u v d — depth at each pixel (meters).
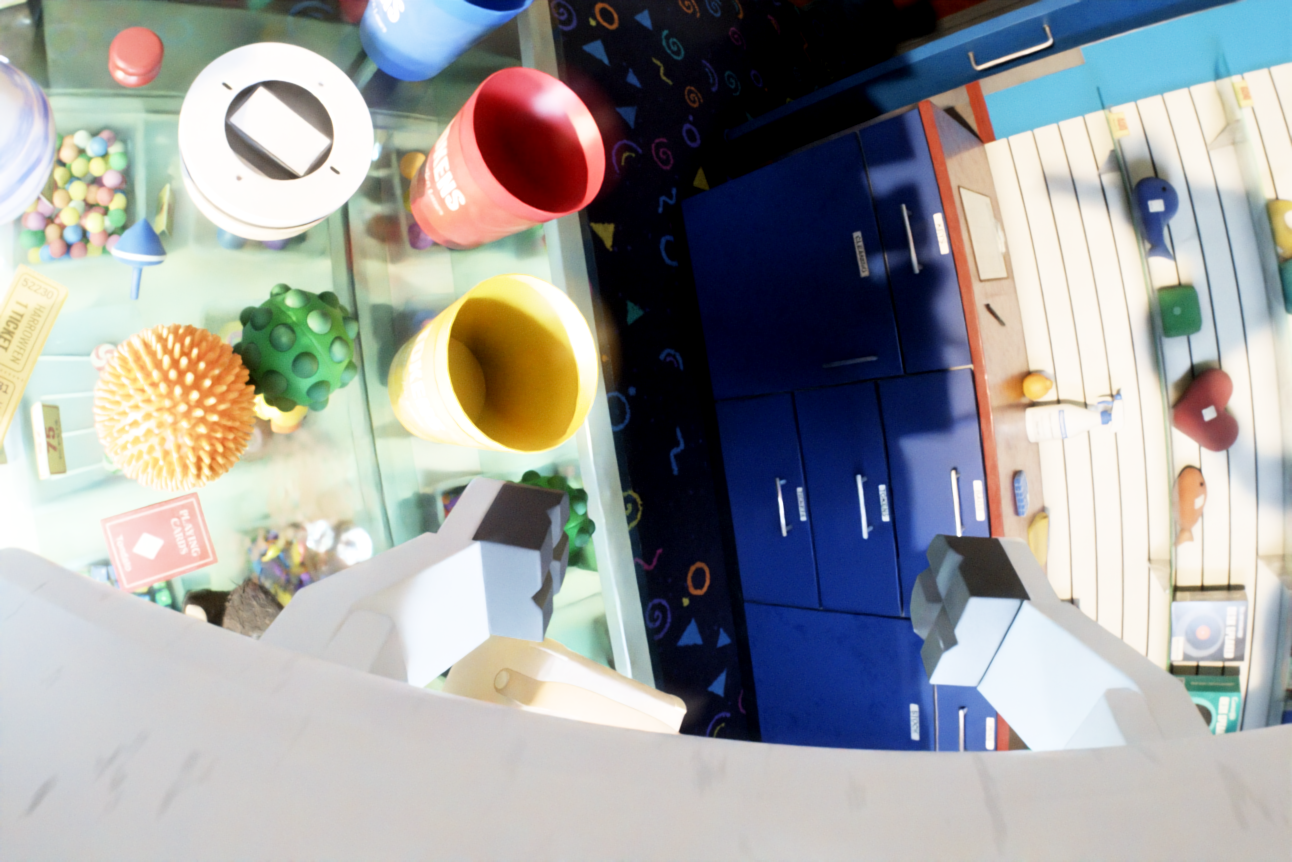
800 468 1.654
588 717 0.287
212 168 0.261
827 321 1.547
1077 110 1.415
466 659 0.358
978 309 1.274
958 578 0.080
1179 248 1.251
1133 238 1.335
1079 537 1.517
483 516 0.085
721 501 1.942
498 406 0.396
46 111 0.198
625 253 1.806
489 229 0.361
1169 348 1.303
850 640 1.586
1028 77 1.491
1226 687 1.094
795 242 1.583
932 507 1.396
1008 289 1.515
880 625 1.518
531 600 0.084
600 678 0.340
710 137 2.165
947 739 1.392
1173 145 1.215
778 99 2.552
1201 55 1.136
